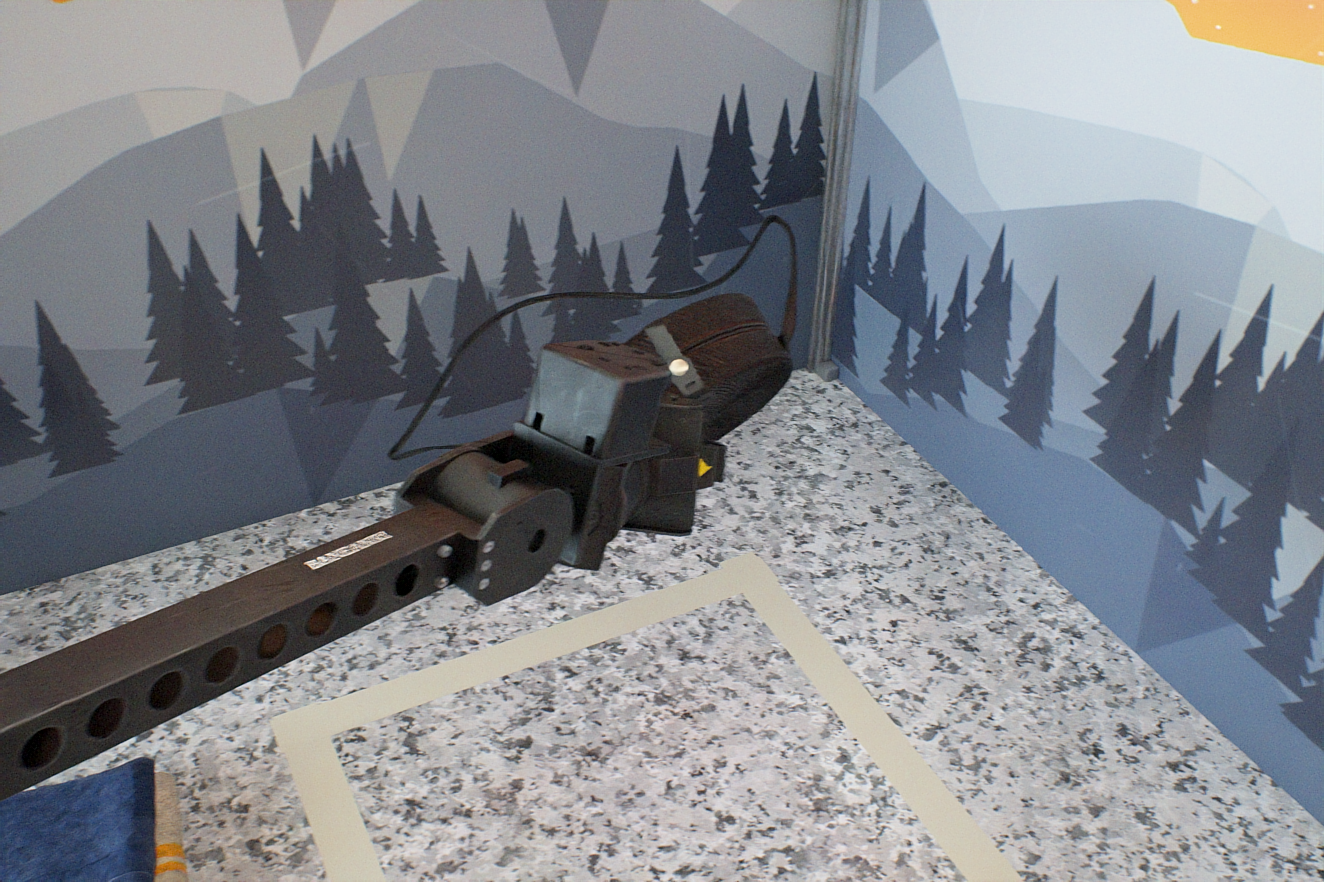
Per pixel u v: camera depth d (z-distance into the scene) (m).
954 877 1.001
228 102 1.086
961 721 1.127
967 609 1.239
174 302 1.160
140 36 1.027
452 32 1.142
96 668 0.509
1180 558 1.109
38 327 1.116
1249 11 0.905
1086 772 1.084
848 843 1.025
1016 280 1.208
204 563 1.280
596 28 1.203
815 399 1.519
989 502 1.340
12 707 0.481
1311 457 0.958
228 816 1.040
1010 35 1.129
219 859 1.007
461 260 1.272
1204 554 1.083
